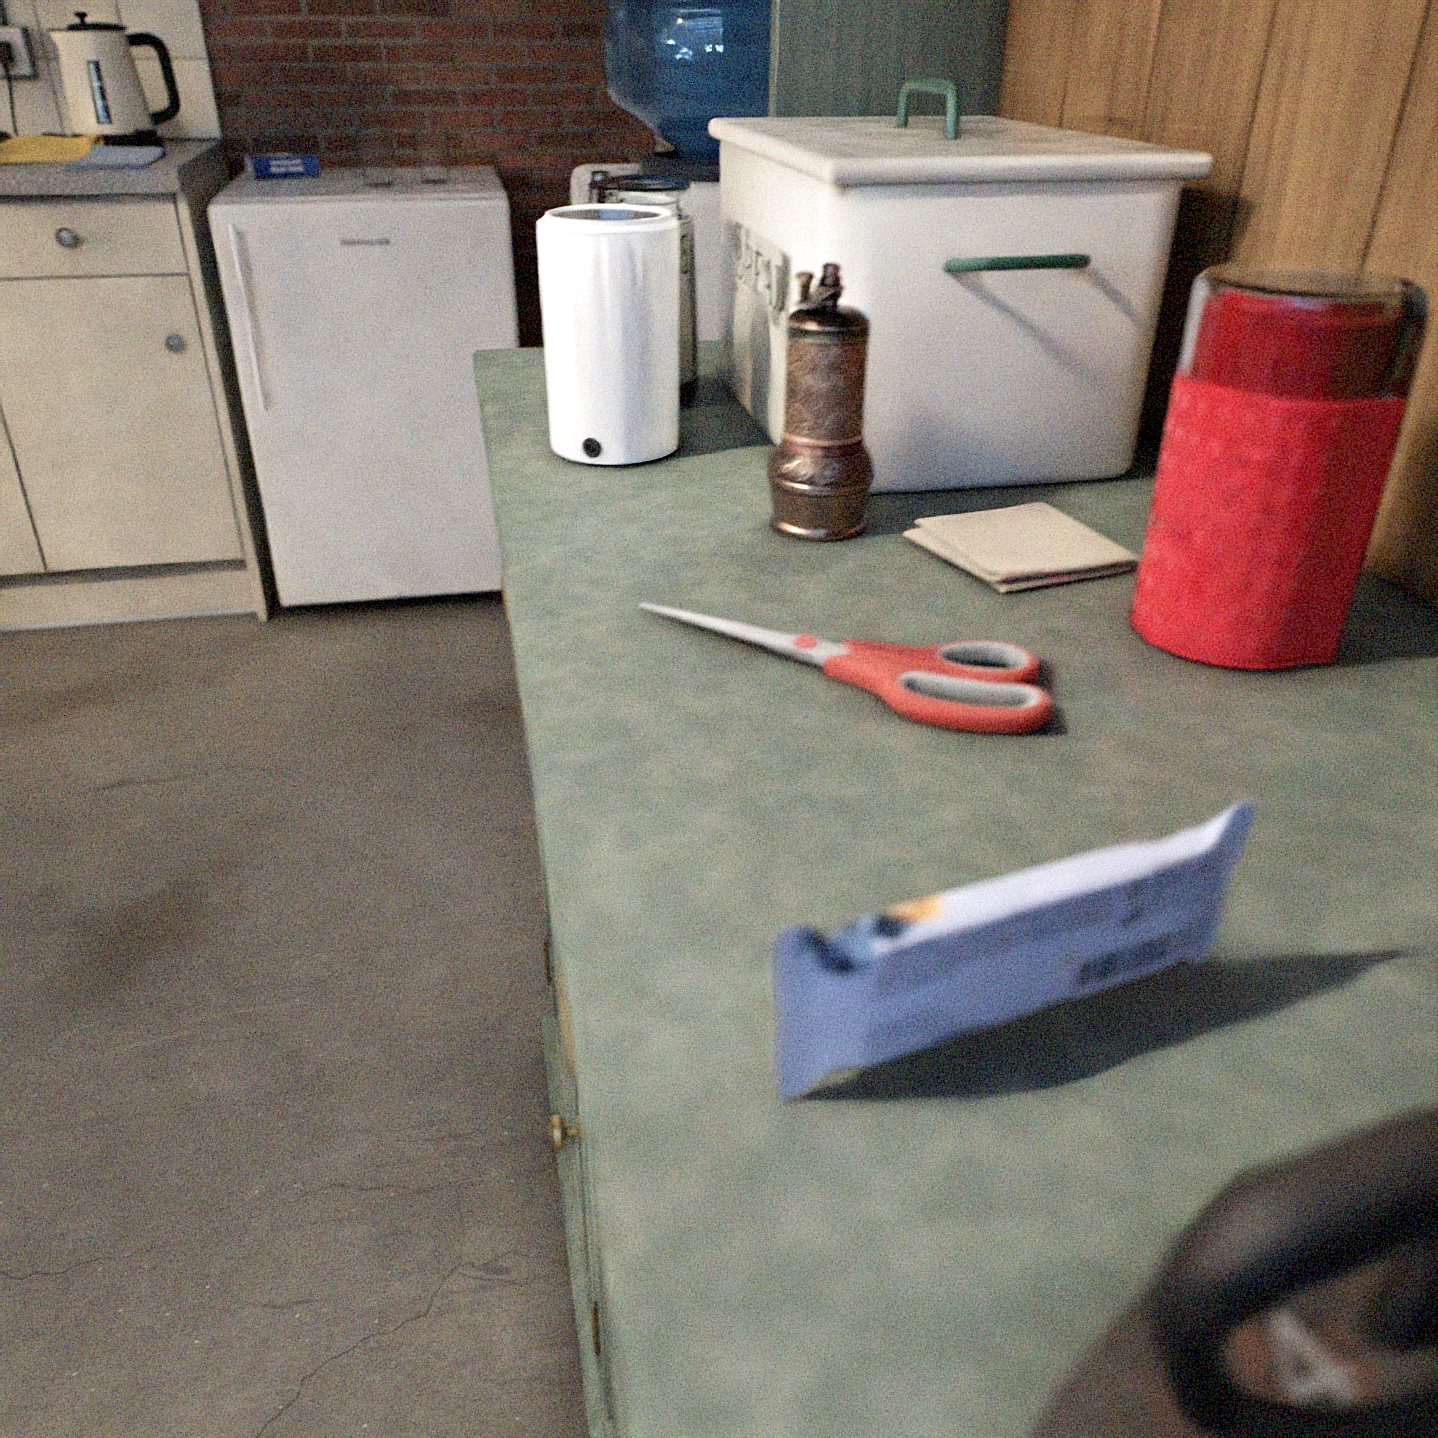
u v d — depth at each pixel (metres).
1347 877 0.441
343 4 2.633
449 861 1.925
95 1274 1.290
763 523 0.748
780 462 0.712
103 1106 1.489
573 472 0.830
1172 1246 0.225
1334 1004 0.384
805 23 1.019
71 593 2.630
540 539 0.722
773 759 0.509
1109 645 0.604
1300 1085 0.354
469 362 2.481
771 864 0.446
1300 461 0.528
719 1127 0.340
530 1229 1.341
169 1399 1.174
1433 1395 0.249
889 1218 0.314
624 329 0.794
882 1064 0.361
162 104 2.647
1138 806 0.480
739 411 0.961
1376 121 0.648
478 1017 1.625
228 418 2.460
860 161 0.686
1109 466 0.813
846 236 0.712
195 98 2.653
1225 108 0.770
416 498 2.594
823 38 1.028
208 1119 1.472
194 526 2.549
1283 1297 0.215
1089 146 0.759
